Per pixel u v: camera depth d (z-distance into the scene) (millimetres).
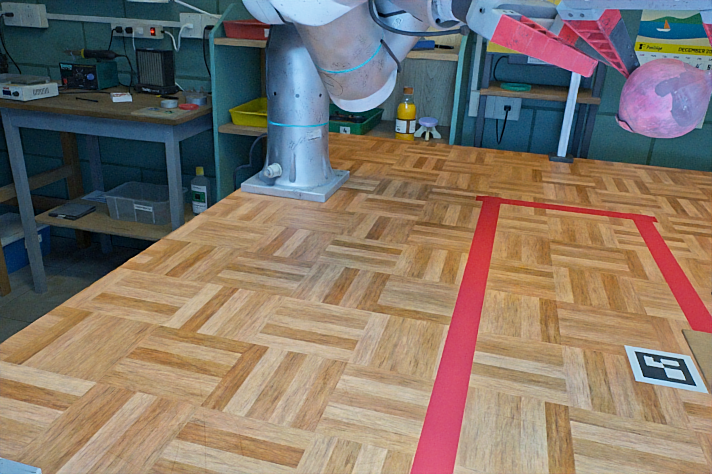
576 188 1289
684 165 1963
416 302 771
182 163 2448
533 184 1302
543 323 735
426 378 617
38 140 2586
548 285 836
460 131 1986
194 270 829
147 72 2194
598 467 509
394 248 934
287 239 948
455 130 1725
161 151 2449
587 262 917
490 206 1148
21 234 2398
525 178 1344
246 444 516
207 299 753
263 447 513
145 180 2524
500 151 1578
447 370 632
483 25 551
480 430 546
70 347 640
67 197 2665
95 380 589
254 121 1927
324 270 848
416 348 670
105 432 522
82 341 652
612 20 497
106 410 548
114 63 2287
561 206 1167
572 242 992
